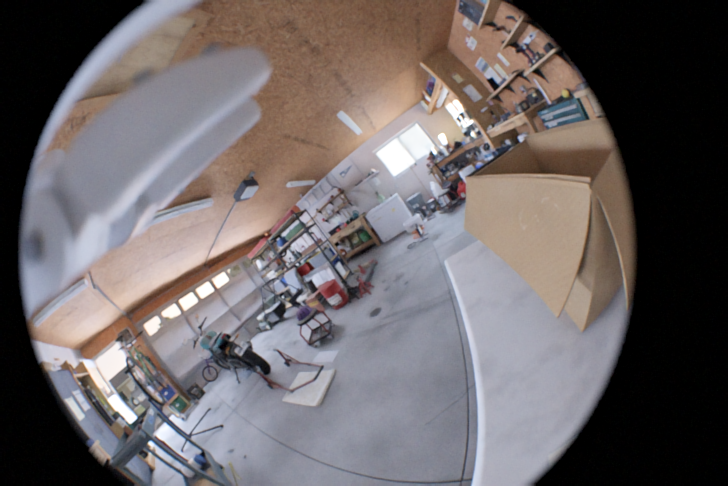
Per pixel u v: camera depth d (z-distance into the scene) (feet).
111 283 3.886
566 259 0.183
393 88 6.602
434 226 9.365
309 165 11.287
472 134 6.644
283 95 4.166
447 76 4.403
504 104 3.398
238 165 6.247
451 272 1.331
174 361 8.085
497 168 0.885
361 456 1.622
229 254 16.541
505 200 0.562
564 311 0.251
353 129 9.161
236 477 1.419
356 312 7.153
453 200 9.607
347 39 2.647
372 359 4.077
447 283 4.643
